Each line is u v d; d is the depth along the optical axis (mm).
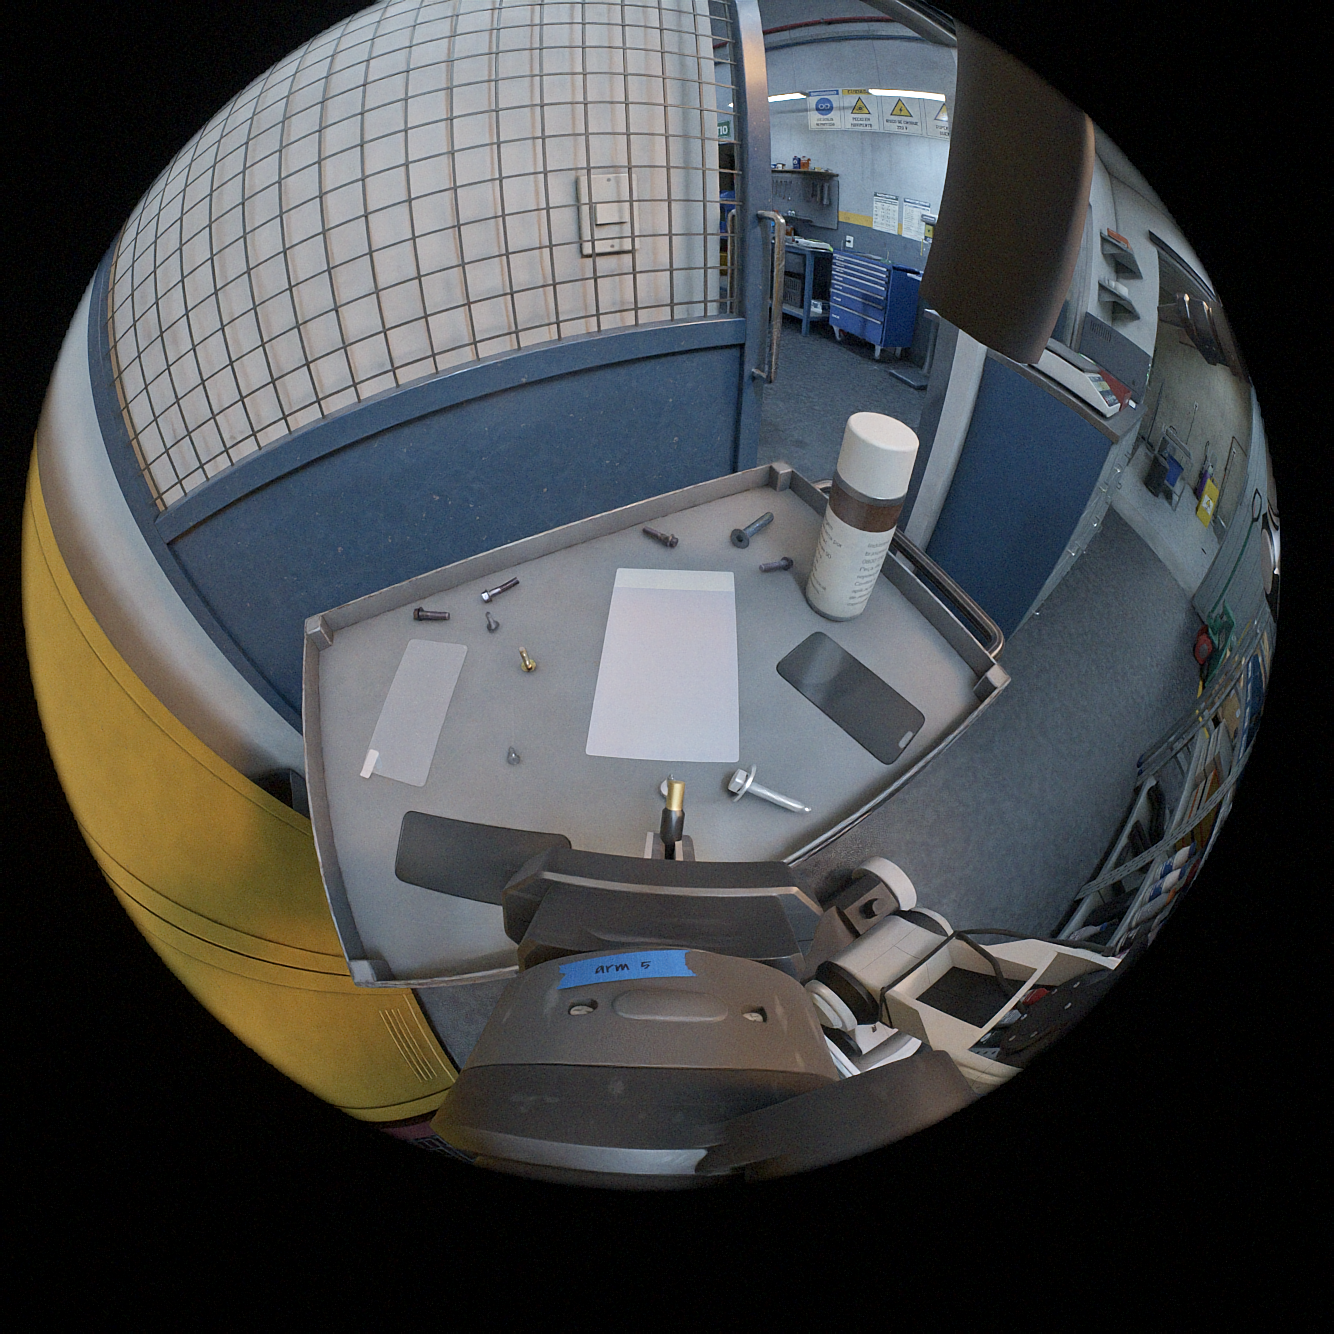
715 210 520
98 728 170
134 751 248
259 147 157
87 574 276
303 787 832
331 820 288
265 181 210
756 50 264
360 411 434
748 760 346
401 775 332
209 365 327
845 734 355
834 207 3303
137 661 433
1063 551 971
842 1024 288
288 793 858
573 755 355
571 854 152
